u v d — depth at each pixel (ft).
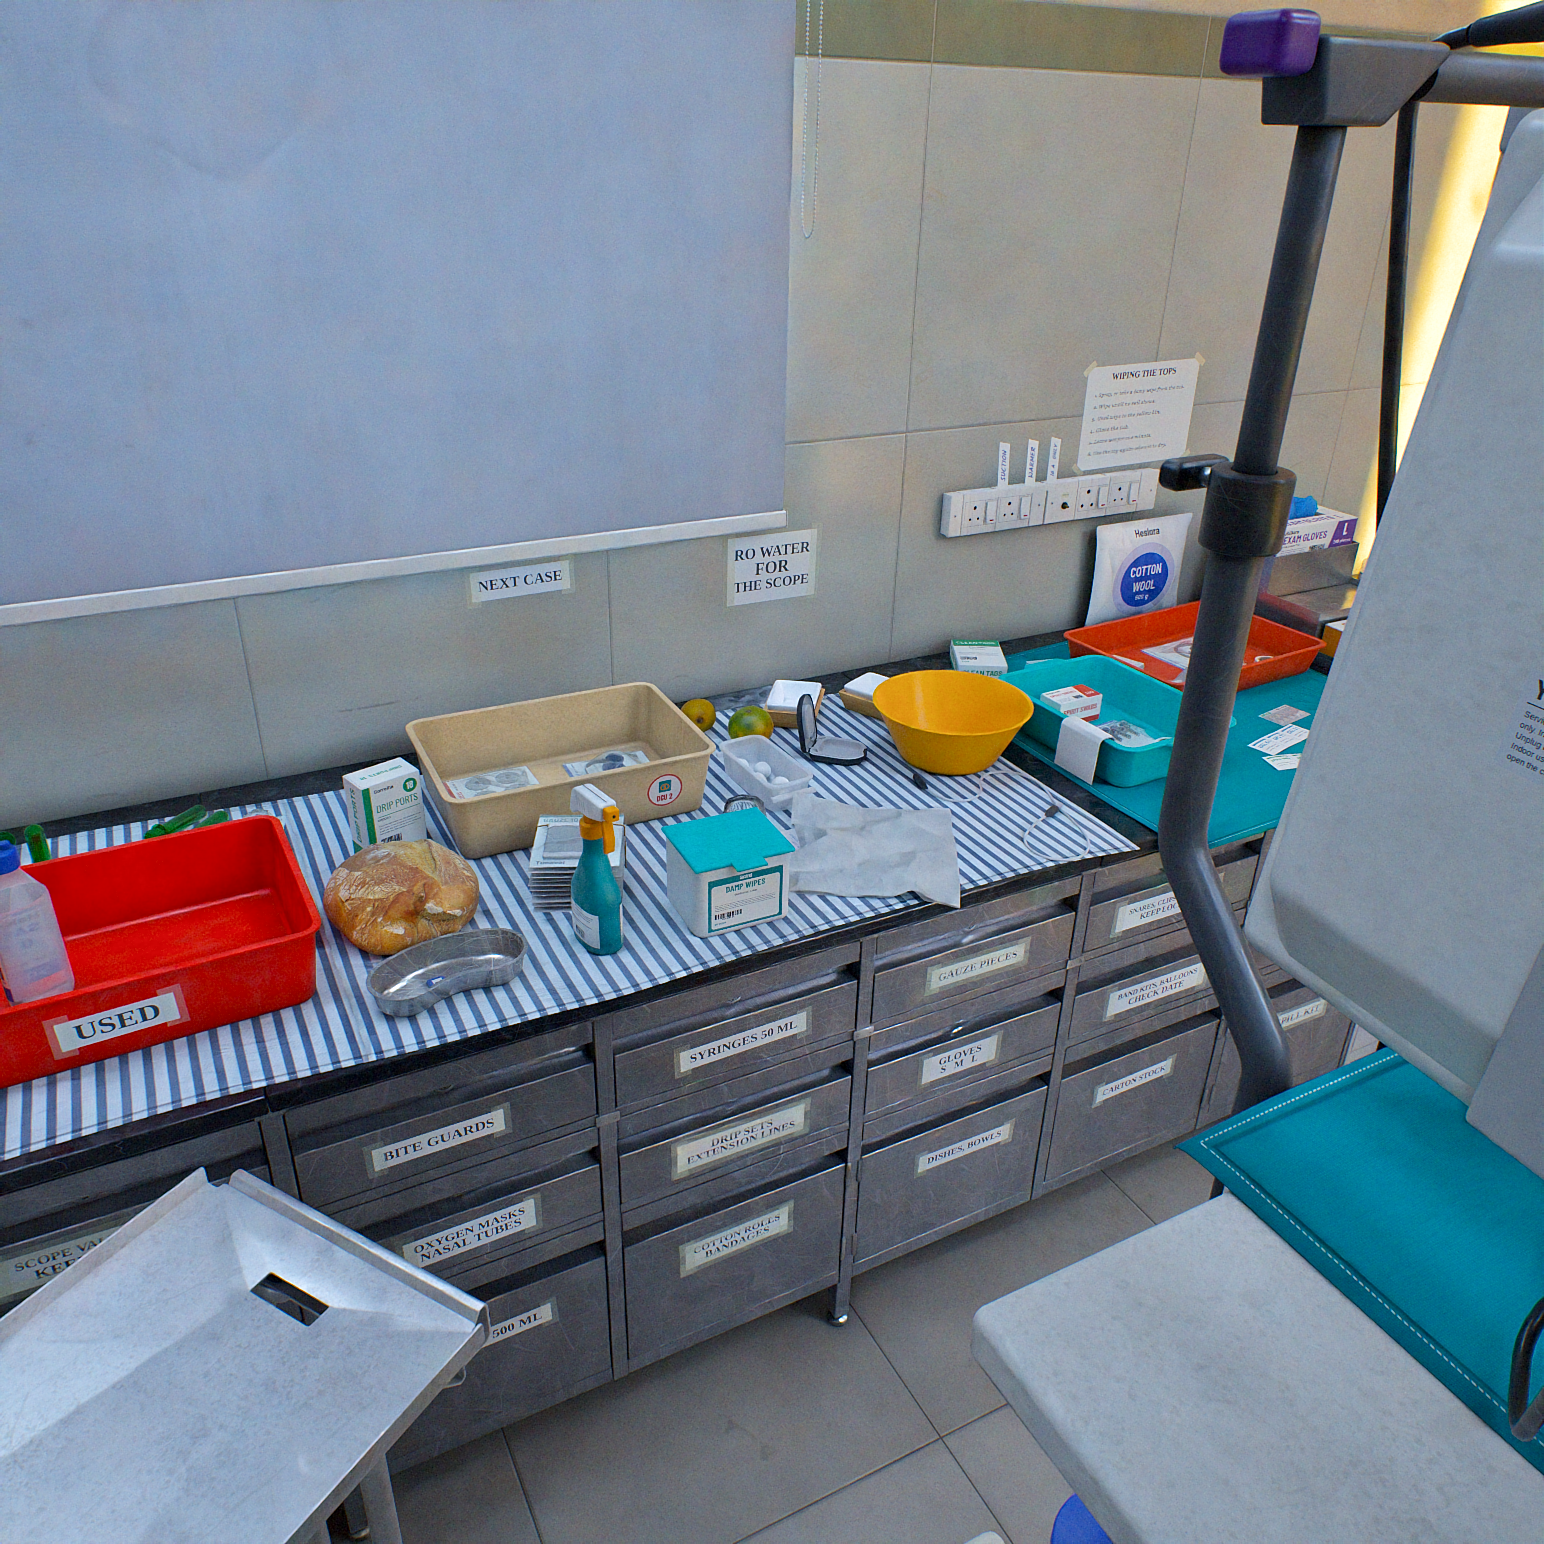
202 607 6.040
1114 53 7.101
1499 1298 1.799
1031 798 6.513
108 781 6.177
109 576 5.610
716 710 7.443
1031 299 7.535
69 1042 4.425
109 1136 4.213
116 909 5.270
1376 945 1.751
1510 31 2.434
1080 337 7.826
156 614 5.956
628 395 6.394
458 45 5.378
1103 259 7.660
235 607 6.113
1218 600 2.110
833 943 5.414
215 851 5.401
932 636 8.284
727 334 6.507
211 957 4.529
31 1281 4.343
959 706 7.153
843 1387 6.461
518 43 5.483
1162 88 7.346
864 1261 6.643
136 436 5.427
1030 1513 5.887
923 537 7.905
